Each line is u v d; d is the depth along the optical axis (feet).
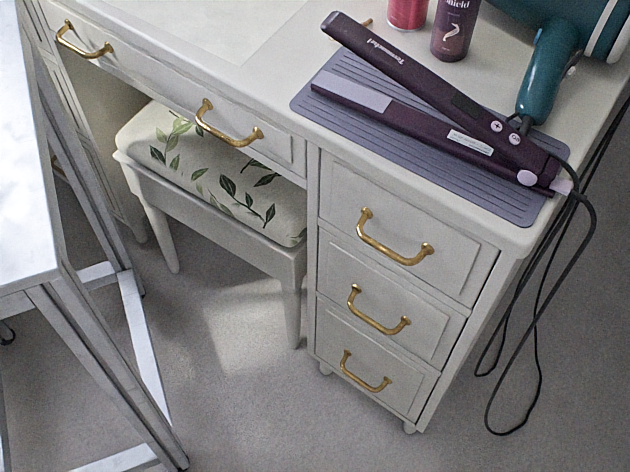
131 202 4.382
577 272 4.746
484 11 2.546
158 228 4.200
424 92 1.955
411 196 2.093
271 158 2.580
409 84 1.962
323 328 3.530
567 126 2.188
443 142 2.077
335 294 3.087
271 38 2.452
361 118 2.200
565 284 4.689
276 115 2.264
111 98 3.693
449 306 2.515
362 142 2.137
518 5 2.349
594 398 4.196
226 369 4.323
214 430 4.088
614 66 2.363
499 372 4.304
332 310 3.273
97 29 2.730
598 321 4.516
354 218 2.477
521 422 4.109
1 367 4.330
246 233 3.305
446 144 2.073
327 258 2.891
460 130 2.102
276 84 2.307
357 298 2.962
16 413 4.149
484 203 1.992
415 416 3.584
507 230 1.943
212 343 4.432
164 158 3.375
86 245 4.894
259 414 4.147
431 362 2.963
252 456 3.995
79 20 2.776
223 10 2.549
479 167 2.075
